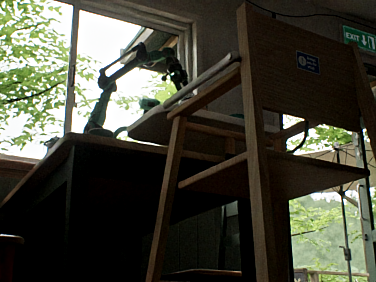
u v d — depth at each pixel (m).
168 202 1.337
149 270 1.314
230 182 1.295
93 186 2.073
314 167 1.182
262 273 0.938
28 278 2.511
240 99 3.439
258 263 0.954
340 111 1.270
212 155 1.795
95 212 2.515
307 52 1.271
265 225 0.968
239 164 1.158
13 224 2.356
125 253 2.770
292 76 1.220
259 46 1.193
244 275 1.790
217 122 1.488
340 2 4.044
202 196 2.149
